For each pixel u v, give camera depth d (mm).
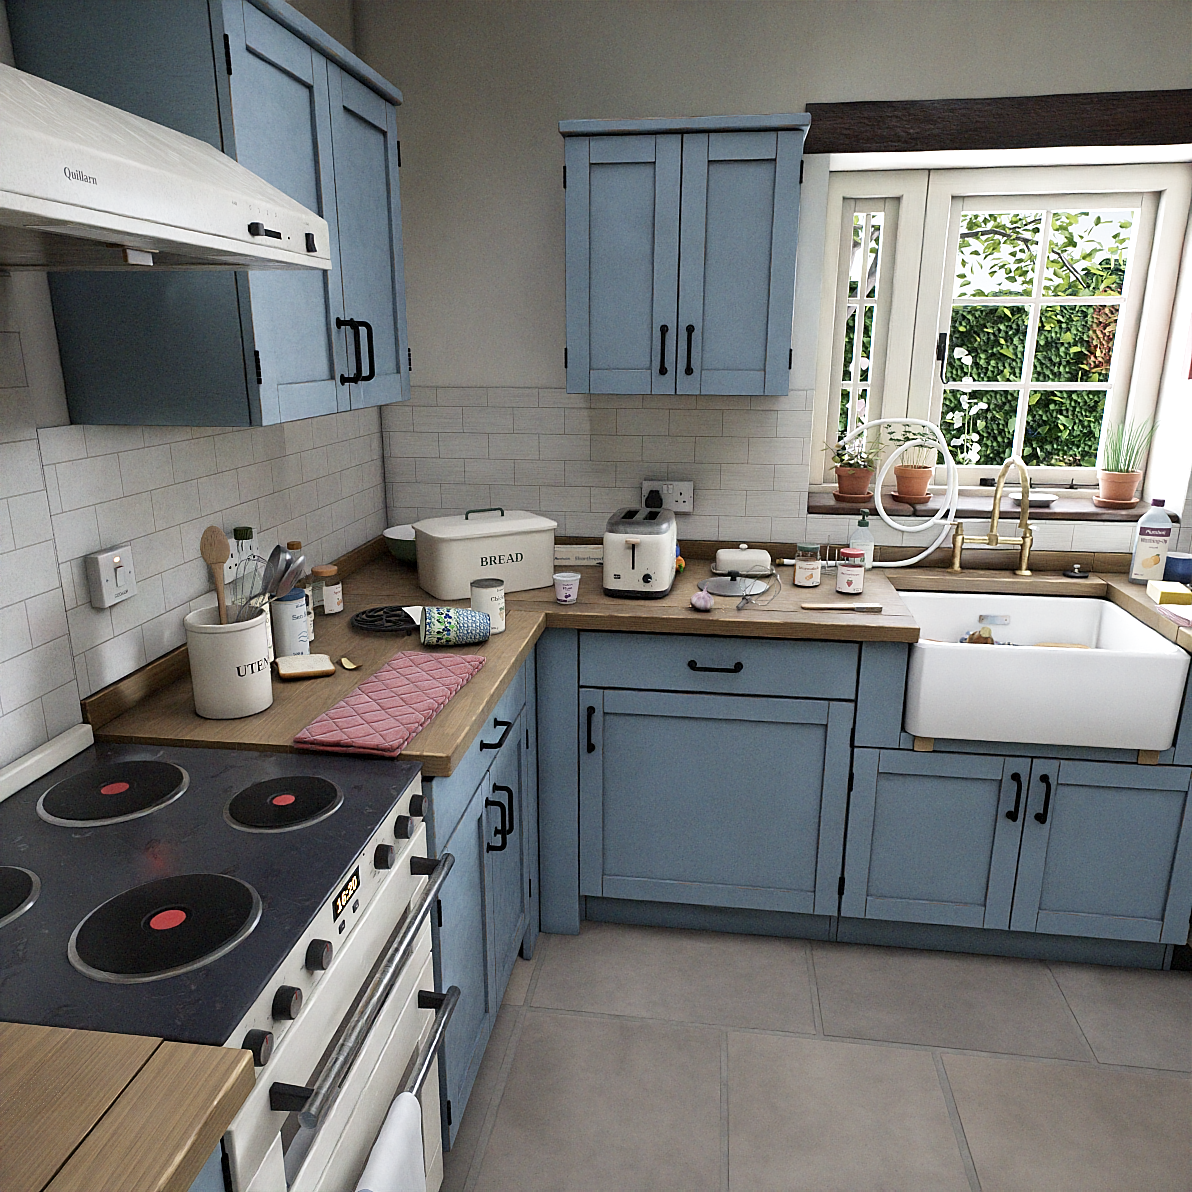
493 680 1774
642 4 2412
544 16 2451
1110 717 2116
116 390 1452
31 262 1199
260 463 2076
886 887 2351
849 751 2257
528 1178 1780
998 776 2223
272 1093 972
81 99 970
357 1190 1133
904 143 2412
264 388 1437
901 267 2728
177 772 1393
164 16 1295
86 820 1260
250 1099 937
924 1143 1861
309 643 1989
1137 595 2384
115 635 1598
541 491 2786
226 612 1646
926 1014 2216
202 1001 923
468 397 2740
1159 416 2718
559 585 2273
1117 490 2634
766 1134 1880
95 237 874
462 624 1939
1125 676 2085
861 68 2384
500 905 2018
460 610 1958
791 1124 1904
